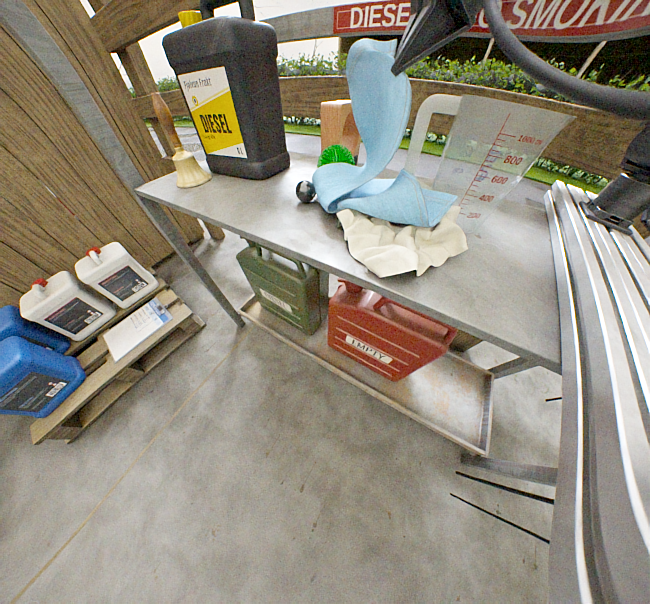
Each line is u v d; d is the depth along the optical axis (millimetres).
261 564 478
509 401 767
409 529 532
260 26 227
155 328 825
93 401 724
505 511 541
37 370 515
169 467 623
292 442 691
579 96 61
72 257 850
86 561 441
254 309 940
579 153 275
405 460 654
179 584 432
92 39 579
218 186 367
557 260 222
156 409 743
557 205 305
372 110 236
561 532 77
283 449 676
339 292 544
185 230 1354
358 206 232
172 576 441
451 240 224
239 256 639
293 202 316
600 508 71
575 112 245
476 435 609
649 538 58
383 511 565
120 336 795
